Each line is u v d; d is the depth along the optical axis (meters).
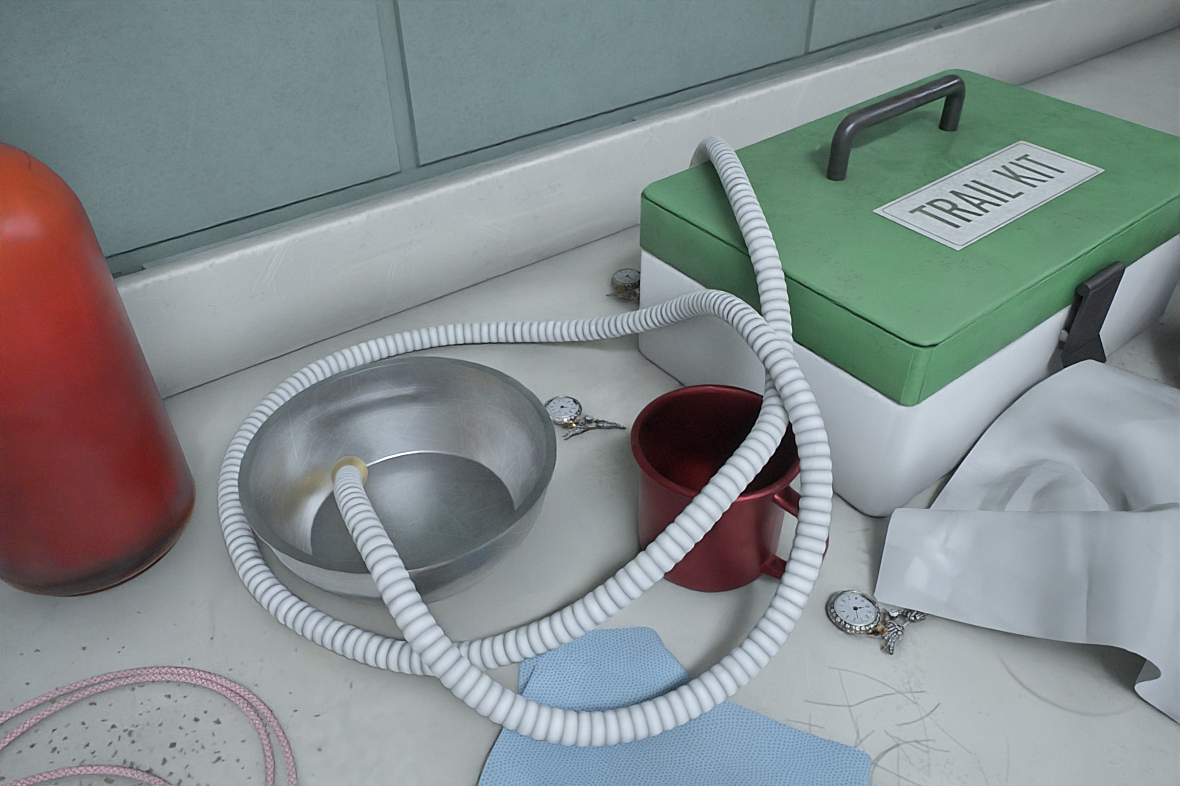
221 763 0.421
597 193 0.760
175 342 0.610
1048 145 0.623
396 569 0.416
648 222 0.585
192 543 0.526
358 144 0.636
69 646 0.472
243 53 0.561
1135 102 1.009
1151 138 0.630
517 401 0.540
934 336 0.453
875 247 0.521
